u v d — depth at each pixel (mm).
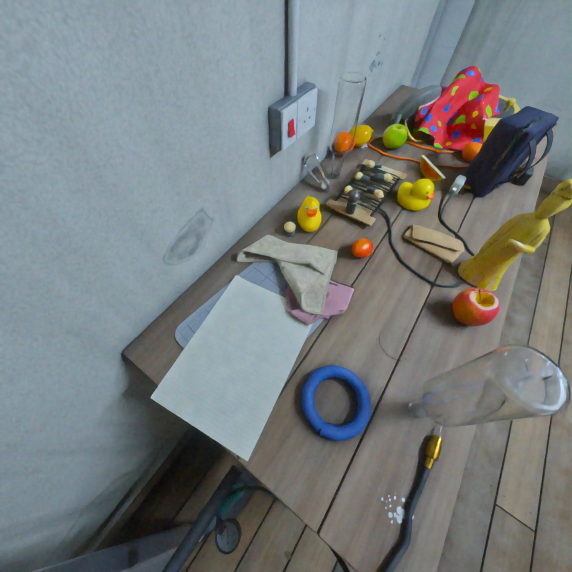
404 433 447
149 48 316
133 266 455
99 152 326
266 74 492
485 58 1765
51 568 502
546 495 1059
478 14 1653
